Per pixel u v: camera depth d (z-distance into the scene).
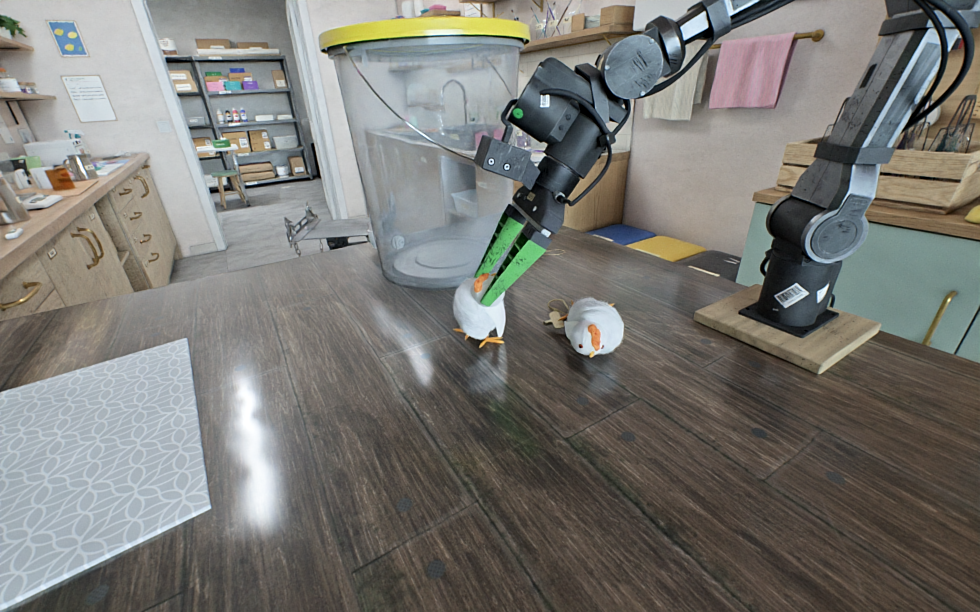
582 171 0.452
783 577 0.275
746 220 1.678
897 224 0.954
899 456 0.356
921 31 0.382
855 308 1.073
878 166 0.432
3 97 2.287
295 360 0.535
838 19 1.284
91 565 0.305
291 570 0.295
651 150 1.967
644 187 2.055
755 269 1.264
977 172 0.941
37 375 0.533
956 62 1.083
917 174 0.949
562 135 0.443
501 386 0.467
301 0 3.478
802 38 1.318
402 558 0.299
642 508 0.324
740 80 1.491
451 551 0.301
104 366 0.537
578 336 0.469
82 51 2.953
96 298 1.580
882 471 0.343
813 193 0.469
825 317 0.528
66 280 1.385
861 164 0.432
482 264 0.543
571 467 0.363
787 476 0.344
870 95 0.419
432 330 0.586
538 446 0.386
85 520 0.335
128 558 0.309
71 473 0.379
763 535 0.300
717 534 0.303
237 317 0.652
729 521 0.311
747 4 0.382
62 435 0.425
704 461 0.361
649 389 0.450
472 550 0.301
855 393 0.428
